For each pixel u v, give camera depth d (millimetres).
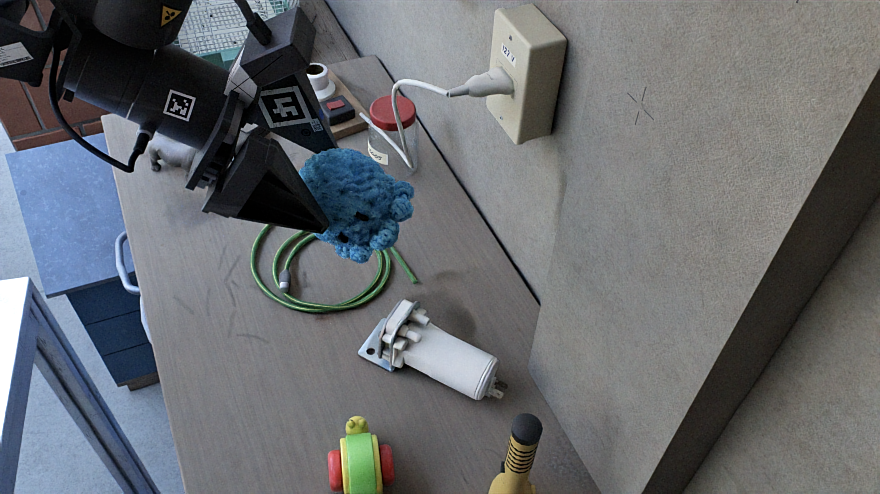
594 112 567
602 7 633
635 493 691
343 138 1124
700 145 464
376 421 814
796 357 537
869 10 331
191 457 780
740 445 629
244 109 543
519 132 755
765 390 579
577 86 707
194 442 792
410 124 1002
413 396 835
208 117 519
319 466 778
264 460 780
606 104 548
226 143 552
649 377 605
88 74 488
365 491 713
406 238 993
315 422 811
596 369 692
